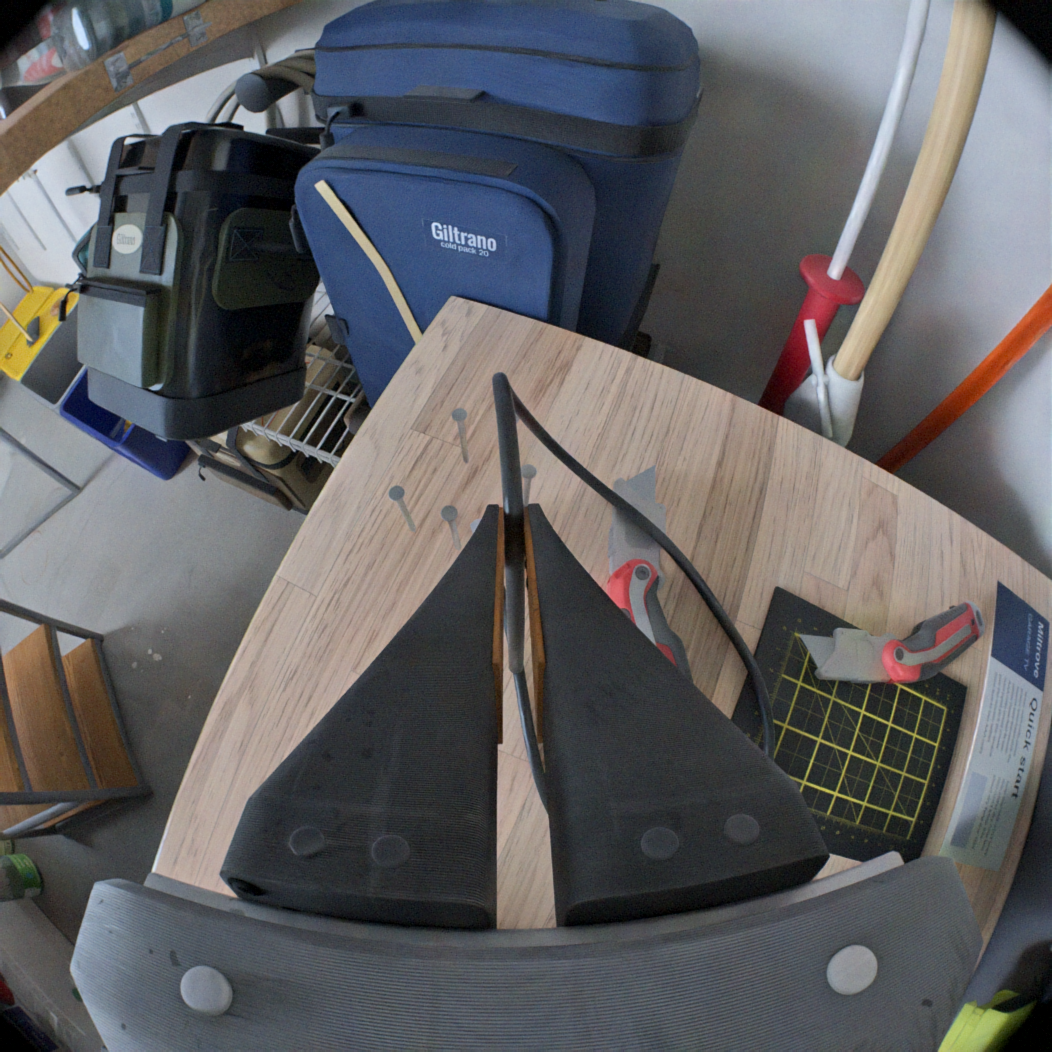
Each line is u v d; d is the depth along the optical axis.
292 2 0.316
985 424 0.479
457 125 0.266
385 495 0.281
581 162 0.271
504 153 0.257
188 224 0.358
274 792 0.055
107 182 0.337
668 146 0.257
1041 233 0.262
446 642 0.088
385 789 0.057
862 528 0.282
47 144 0.194
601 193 0.291
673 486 0.287
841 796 0.220
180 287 0.391
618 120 0.234
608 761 0.062
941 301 0.437
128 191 0.345
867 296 0.257
